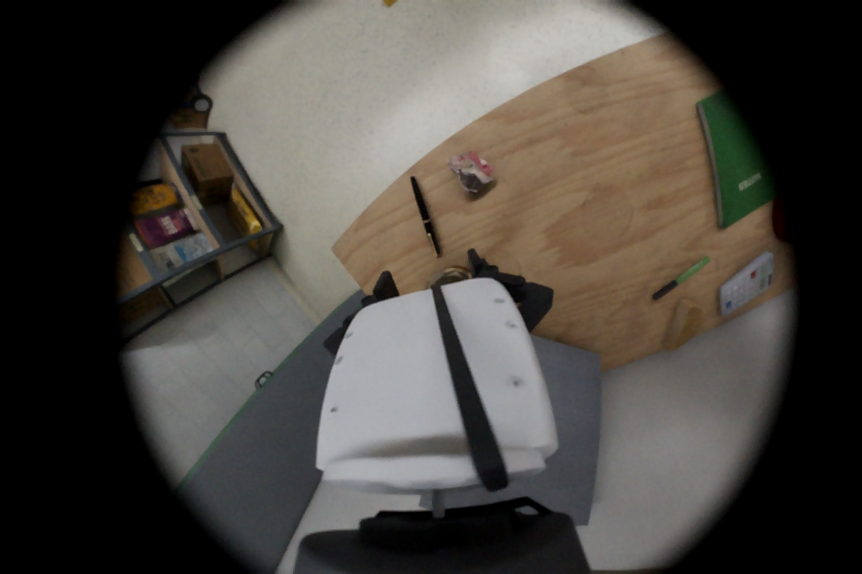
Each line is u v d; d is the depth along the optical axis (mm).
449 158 223
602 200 216
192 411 580
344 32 443
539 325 361
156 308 533
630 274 261
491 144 213
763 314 173
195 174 633
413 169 251
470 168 223
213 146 719
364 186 958
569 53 414
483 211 269
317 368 796
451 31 442
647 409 273
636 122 143
